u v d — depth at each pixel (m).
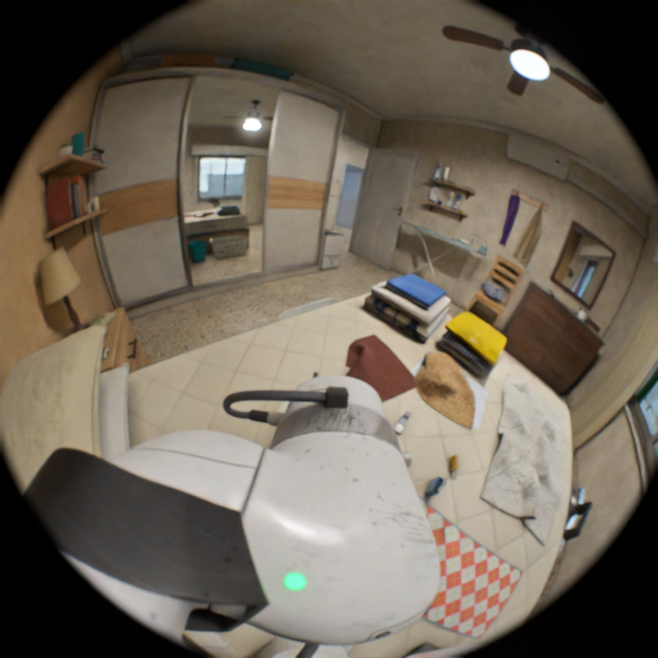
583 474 0.428
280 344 0.631
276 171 1.549
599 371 0.852
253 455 0.054
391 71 0.928
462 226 2.184
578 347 1.093
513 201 1.500
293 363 0.578
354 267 3.042
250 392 0.094
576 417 0.862
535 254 1.550
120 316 0.603
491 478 0.325
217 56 0.541
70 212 0.279
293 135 1.386
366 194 3.015
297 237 2.179
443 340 0.757
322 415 0.090
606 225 0.616
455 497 0.301
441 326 0.900
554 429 0.397
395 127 2.183
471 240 2.153
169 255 1.346
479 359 0.628
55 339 0.313
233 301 1.780
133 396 0.352
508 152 1.219
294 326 0.717
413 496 0.057
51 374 0.100
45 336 0.244
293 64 0.943
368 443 0.075
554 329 1.321
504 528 0.202
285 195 1.772
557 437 0.389
